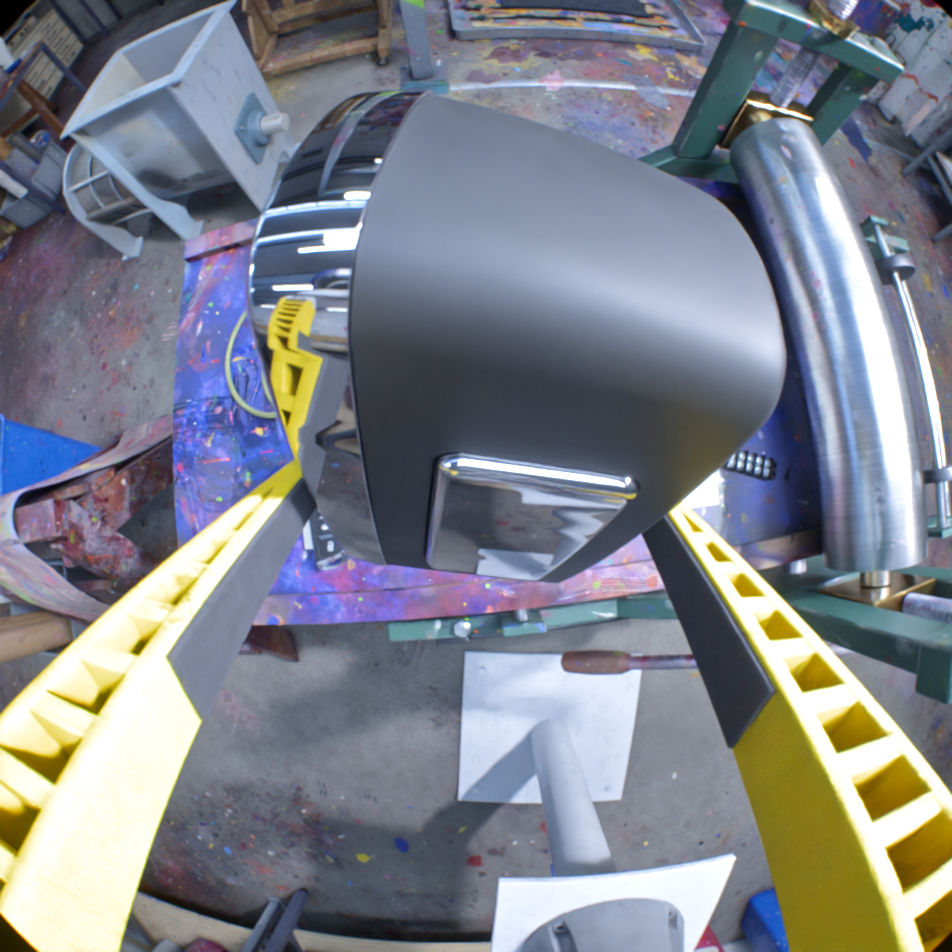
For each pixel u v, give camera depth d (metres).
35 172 1.162
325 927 1.109
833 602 0.282
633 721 1.158
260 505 0.075
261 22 1.158
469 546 0.090
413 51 1.186
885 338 0.252
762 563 0.352
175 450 0.378
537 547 0.087
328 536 0.355
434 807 1.158
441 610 0.353
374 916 1.117
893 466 0.249
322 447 0.064
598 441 0.058
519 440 0.059
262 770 1.169
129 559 0.617
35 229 1.352
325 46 1.380
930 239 1.286
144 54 0.678
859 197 1.298
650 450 0.059
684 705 1.172
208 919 0.919
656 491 0.069
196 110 0.736
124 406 1.262
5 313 1.318
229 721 1.182
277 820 1.153
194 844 1.139
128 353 1.277
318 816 1.156
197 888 1.118
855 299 0.259
